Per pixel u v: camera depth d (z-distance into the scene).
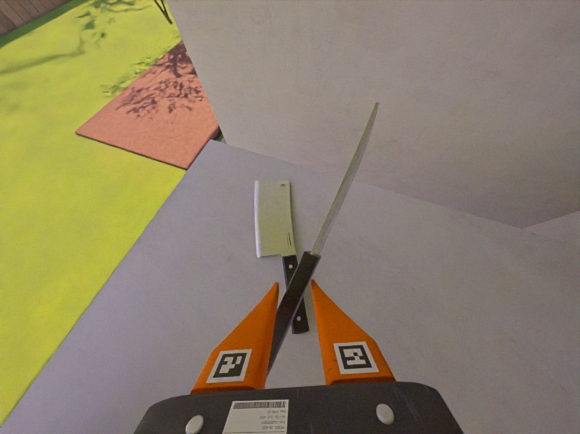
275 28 0.628
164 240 0.408
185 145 1.985
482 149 0.735
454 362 0.322
